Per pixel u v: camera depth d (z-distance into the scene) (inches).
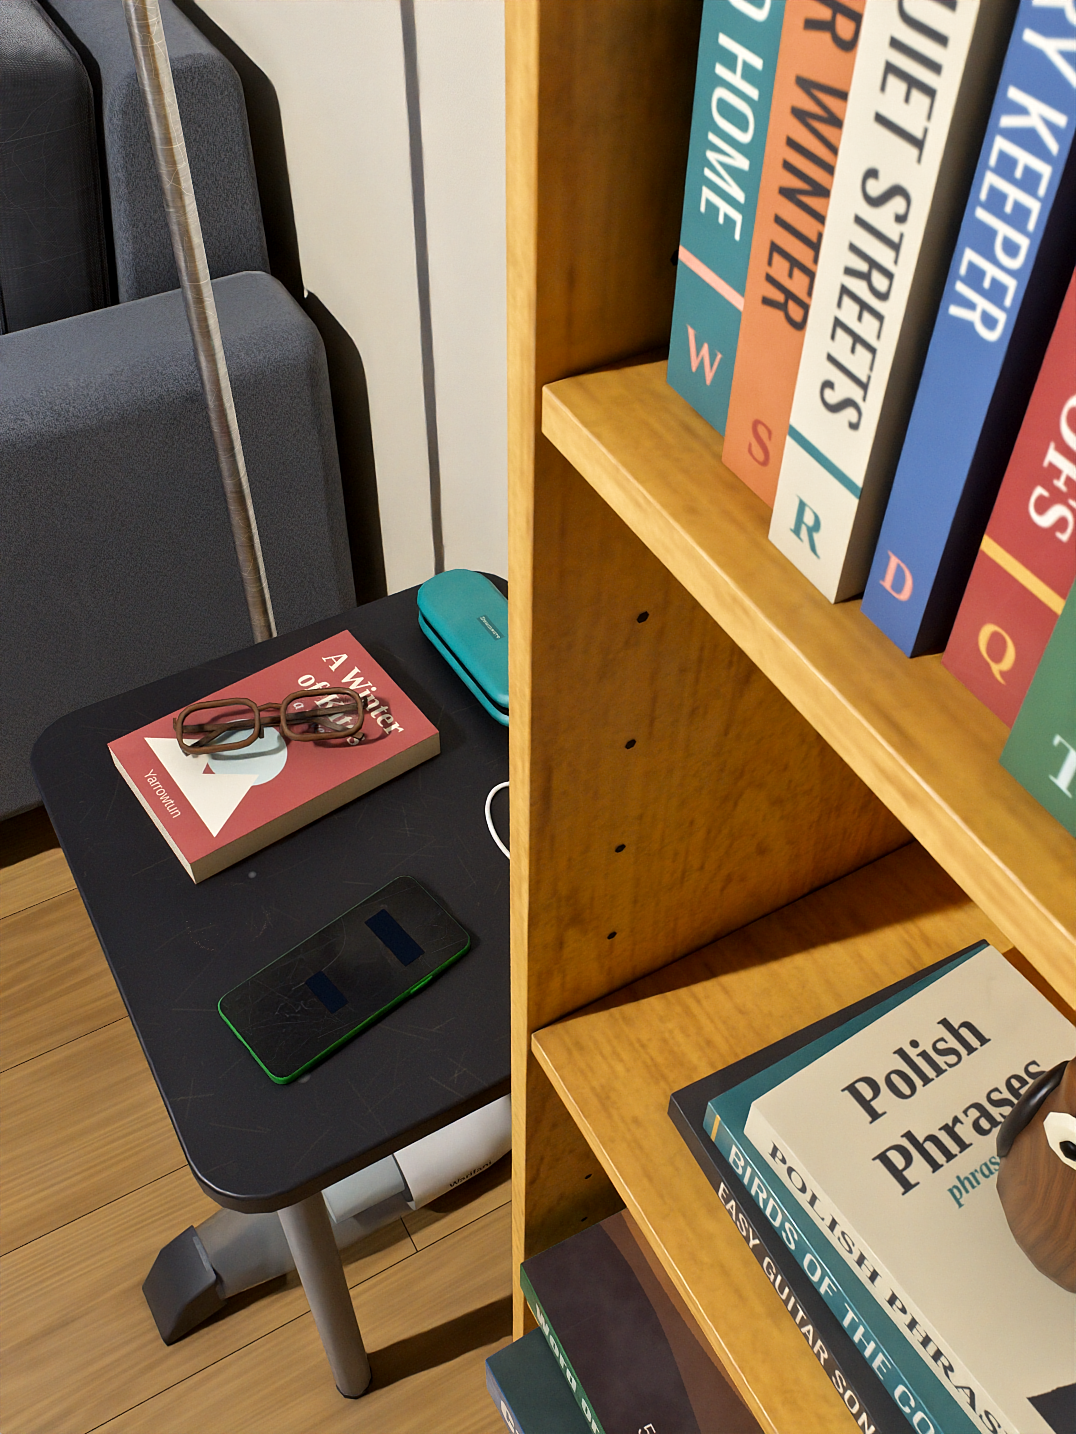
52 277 50.71
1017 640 10.18
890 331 9.65
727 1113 21.19
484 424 44.42
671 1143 22.49
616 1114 22.82
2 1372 47.92
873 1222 19.04
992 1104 20.25
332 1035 32.25
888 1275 18.61
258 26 49.76
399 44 39.54
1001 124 8.29
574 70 11.51
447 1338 48.85
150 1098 54.90
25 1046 56.38
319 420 53.03
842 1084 20.43
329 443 54.16
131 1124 54.14
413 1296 49.82
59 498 49.37
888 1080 20.49
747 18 10.57
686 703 19.17
